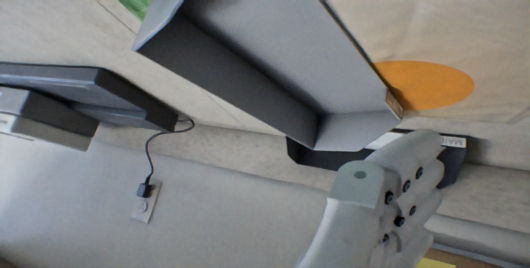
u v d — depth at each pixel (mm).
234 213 594
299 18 205
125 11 266
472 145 373
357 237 51
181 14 238
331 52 237
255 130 600
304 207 542
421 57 219
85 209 764
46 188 855
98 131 820
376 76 255
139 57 367
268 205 571
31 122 585
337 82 286
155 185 693
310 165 534
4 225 870
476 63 210
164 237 640
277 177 562
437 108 294
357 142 333
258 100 305
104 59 408
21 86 613
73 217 771
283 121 336
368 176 62
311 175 537
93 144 840
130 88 495
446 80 241
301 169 549
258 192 588
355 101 319
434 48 206
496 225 409
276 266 526
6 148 1009
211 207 619
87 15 293
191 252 602
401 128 378
